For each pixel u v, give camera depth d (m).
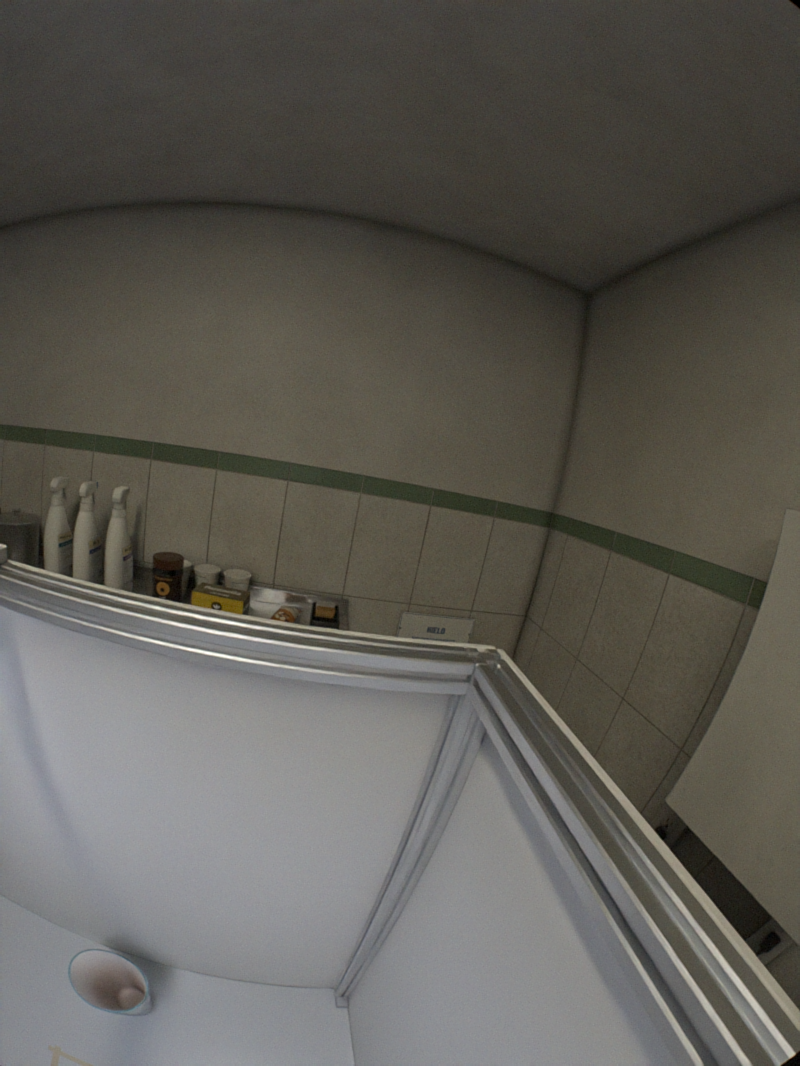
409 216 0.845
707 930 0.057
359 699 0.307
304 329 0.937
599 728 0.765
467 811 0.288
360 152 0.598
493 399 1.052
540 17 0.173
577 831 0.130
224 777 0.308
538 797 0.167
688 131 0.283
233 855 0.333
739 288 0.478
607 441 0.927
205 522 0.997
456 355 1.012
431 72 0.344
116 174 0.586
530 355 1.041
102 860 0.319
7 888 0.326
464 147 0.538
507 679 0.265
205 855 0.329
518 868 0.194
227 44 0.255
